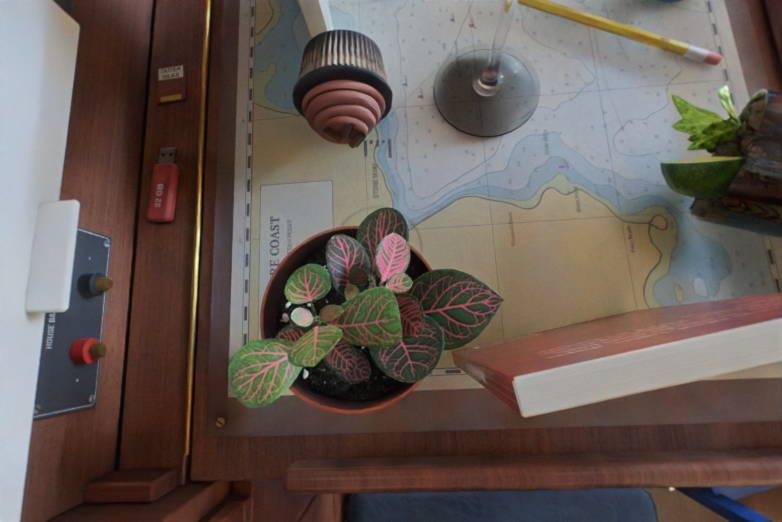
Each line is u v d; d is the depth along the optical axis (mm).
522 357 135
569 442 258
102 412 268
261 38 337
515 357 140
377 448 266
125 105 309
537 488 230
